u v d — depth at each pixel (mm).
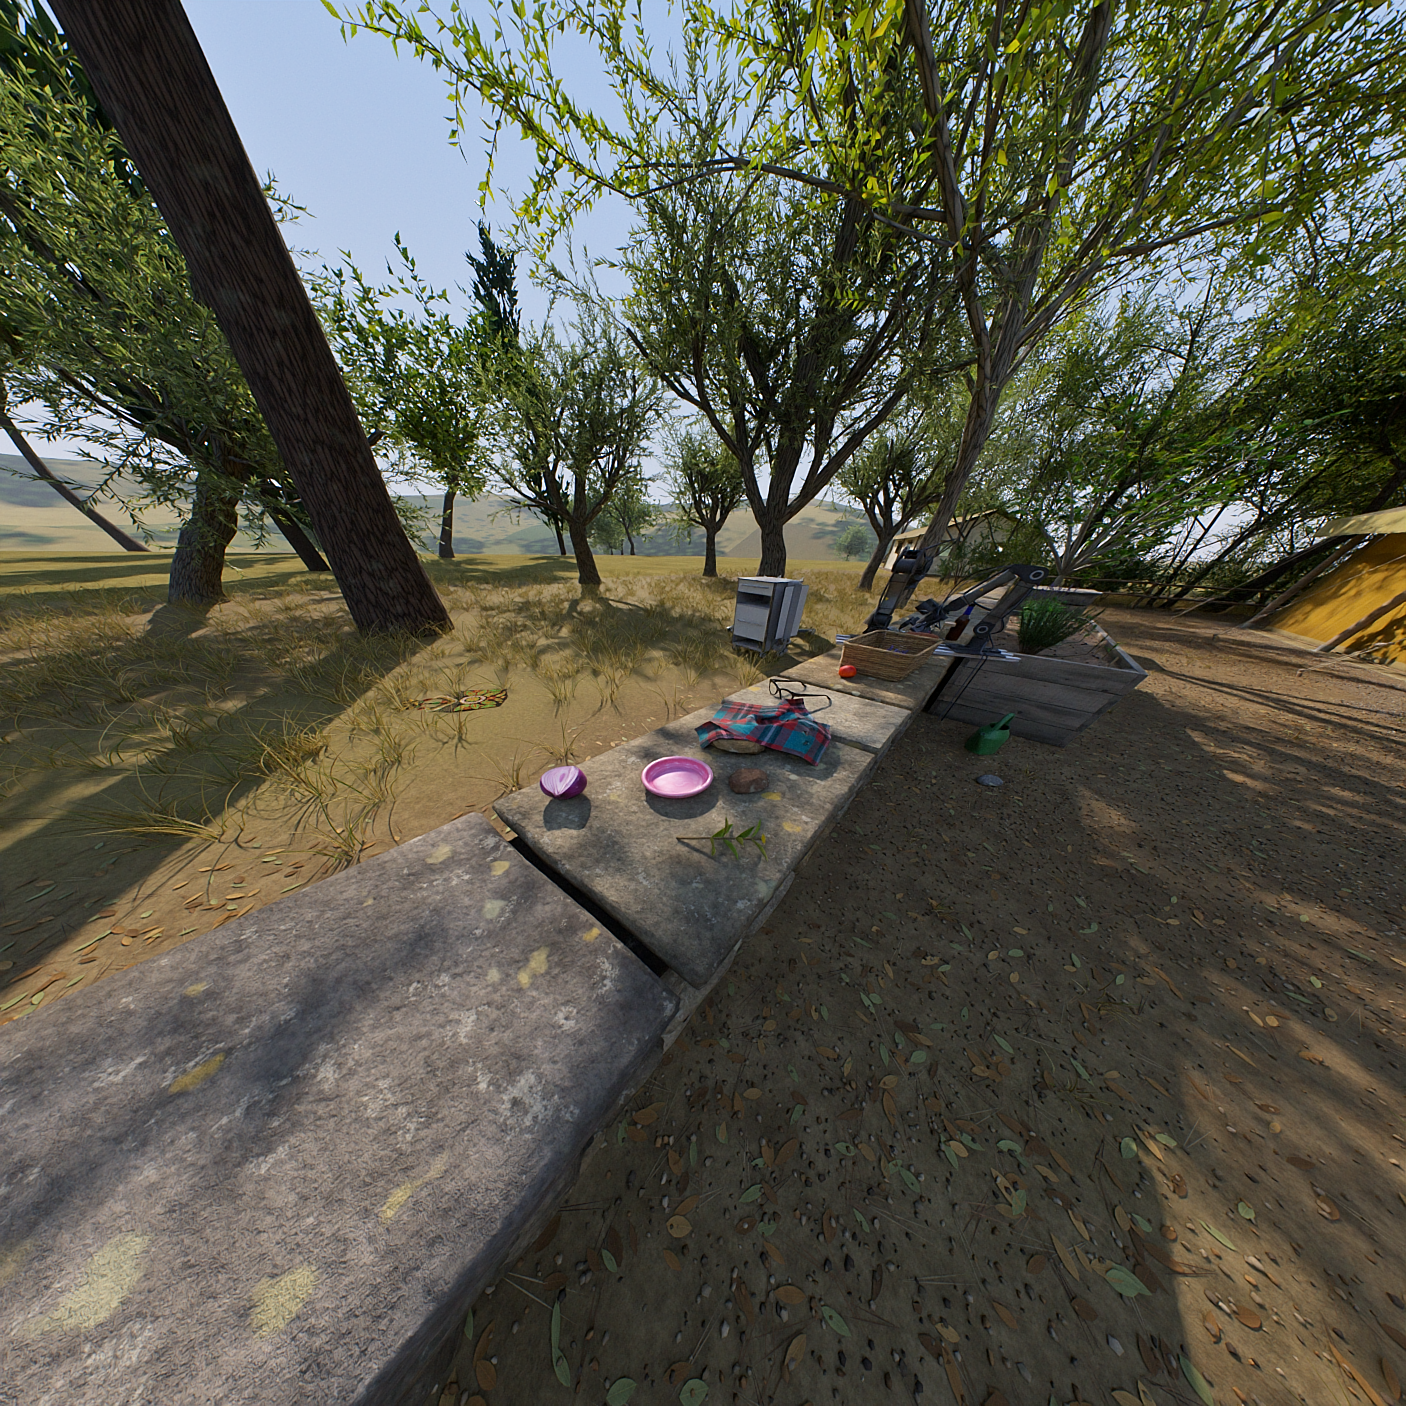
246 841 1161
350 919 368
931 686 1118
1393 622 4307
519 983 322
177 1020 288
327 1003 302
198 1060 267
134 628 3170
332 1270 194
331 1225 206
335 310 8567
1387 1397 450
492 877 420
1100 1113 672
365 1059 271
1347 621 4872
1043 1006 830
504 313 14787
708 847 476
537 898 398
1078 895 1109
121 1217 206
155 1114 242
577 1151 253
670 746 708
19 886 991
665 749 697
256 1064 266
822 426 3212
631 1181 576
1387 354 5077
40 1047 270
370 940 350
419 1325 182
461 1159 230
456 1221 209
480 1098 255
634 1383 439
